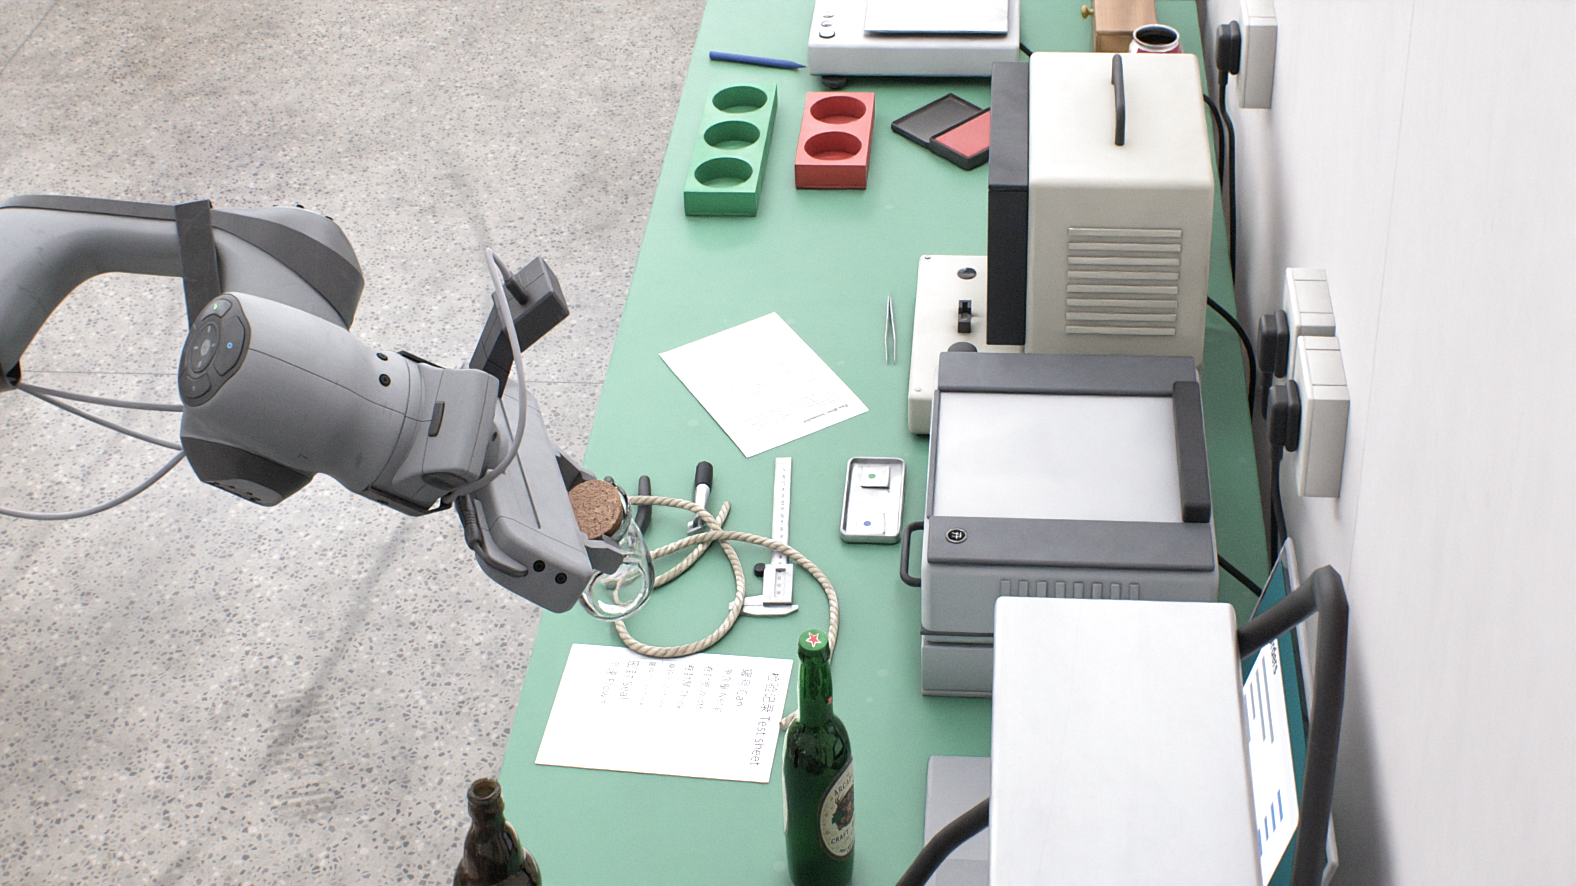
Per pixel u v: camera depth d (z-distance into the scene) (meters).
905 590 2.072
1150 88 2.229
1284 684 1.644
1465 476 1.291
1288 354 1.864
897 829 1.832
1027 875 0.624
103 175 4.532
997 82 2.273
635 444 2.272
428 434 1.432
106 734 3.204
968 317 2.313
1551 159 1.095
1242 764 0.655
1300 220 2.053
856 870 1.798
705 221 2.618
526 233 4.273
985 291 2.375
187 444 1.479
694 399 2.331
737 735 1.926
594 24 4.985
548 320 1.446
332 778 3.115
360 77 4.829
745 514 2.173
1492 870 1.197
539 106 4.684
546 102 4.697
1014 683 0.687
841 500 2.184
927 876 0.886
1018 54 2.825
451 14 5.060
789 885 1.788
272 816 3.060
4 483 3.702
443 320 4.041
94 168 4.558
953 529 1.909
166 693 3.270
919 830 1.830
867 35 2.855
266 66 4.893
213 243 1.498
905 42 2.835
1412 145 1.481
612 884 1.796
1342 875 1.724
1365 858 1.617
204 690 3.272
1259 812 1.627
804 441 2.264
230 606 3.423
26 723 3.230
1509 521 1.174
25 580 3.494
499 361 1.461
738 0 3.091
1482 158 1.257
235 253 1.495
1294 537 2.056
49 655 3.348
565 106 4.679
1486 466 1.234
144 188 4.481
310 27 5.040
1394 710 1.511
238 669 3.306
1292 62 2.129
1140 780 0.652
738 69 2.925
